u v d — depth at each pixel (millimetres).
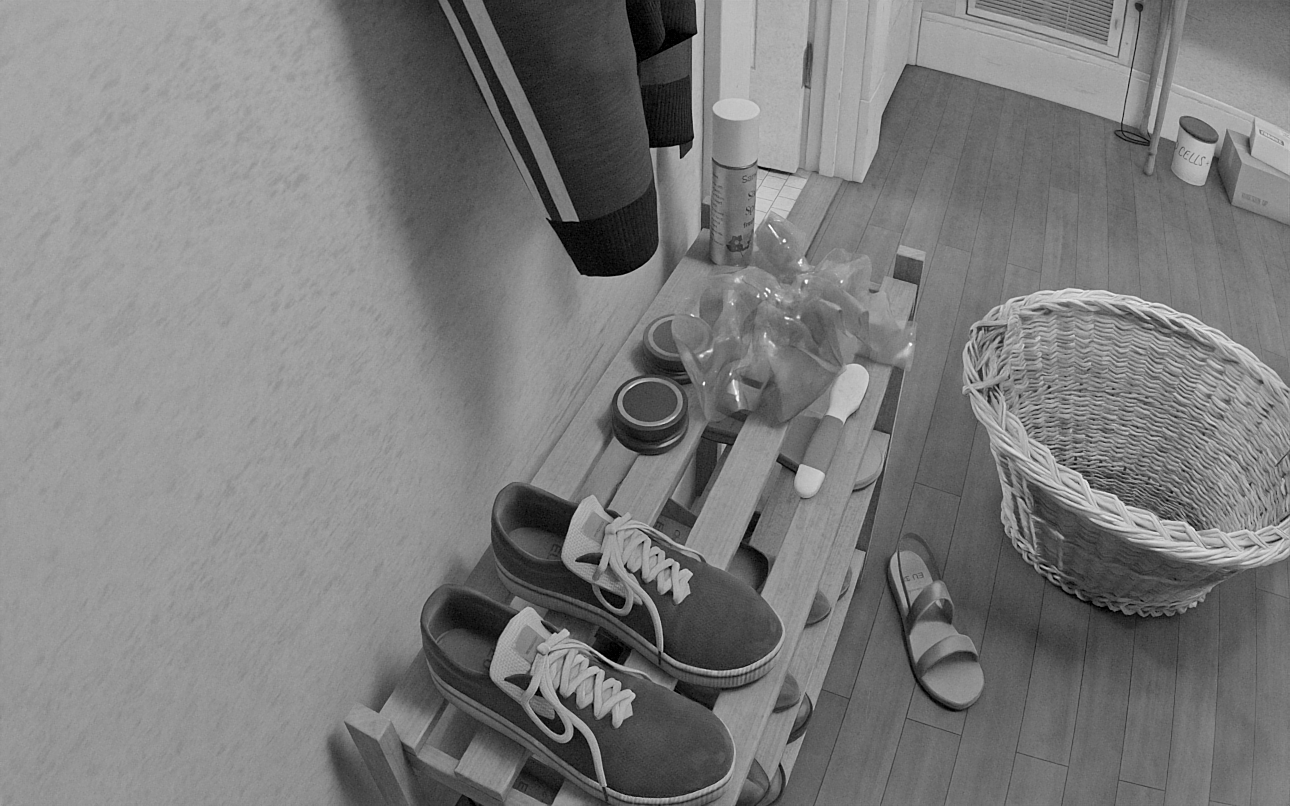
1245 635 1203
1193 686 1152
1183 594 1188
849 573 1202
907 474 1486
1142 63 2365
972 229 2022
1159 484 1398
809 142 2156
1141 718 1127
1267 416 1239
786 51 1993
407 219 579
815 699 1105
